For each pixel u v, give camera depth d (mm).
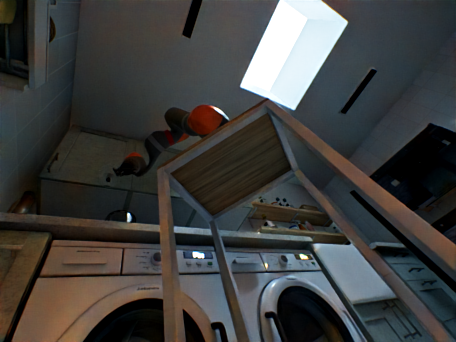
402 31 2455
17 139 1118
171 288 417
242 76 2280
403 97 2990
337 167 416
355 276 1245
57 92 1556
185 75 2127
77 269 669
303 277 1056
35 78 773
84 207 1410
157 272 769
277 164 868
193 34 1941
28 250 663
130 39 1841
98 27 1741
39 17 707
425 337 1144
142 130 2338
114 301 606
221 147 751
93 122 2156
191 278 810
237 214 1864
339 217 687
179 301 410
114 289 673
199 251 918
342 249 1403
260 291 890
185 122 1218
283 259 1058
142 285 675
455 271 255
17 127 1090
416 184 1533
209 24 1928
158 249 852
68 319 572
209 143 699
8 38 708
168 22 1842
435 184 1389
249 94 2419
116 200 1445
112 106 2116
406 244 1088
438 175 1330
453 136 1097
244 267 949
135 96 2118
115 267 721
